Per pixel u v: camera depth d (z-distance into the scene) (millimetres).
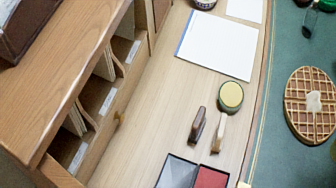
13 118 277
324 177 328
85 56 310
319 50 512
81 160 469
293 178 367
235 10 690
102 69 550
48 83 298
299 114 434
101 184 502
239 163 440
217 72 591
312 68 481
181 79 612
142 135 551
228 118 511
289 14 619
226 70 579
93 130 499
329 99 411
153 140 536
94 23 340
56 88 291
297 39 561
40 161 266
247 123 487
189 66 628
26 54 336
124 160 525
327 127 381
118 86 554
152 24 654
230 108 503
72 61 310
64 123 494
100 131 512
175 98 585
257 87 529
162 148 519
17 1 317
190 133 504
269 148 432
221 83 570
